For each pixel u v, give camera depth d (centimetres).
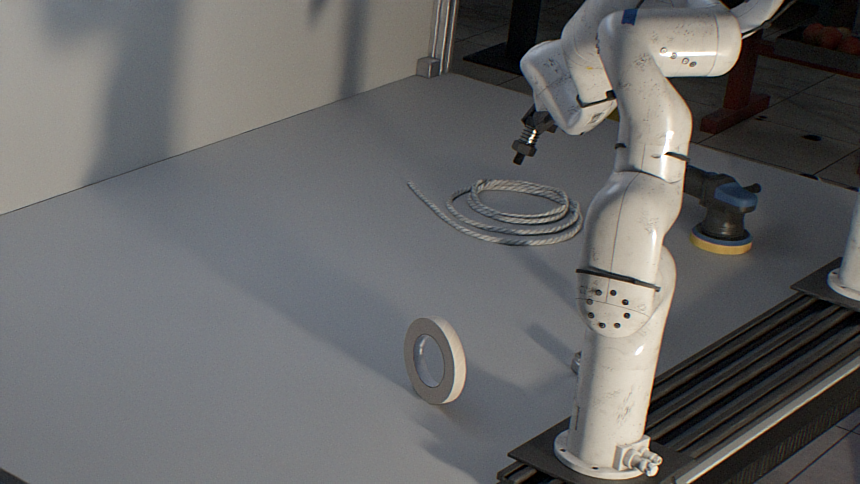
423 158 352.4
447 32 395.4
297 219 323.1
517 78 682.1
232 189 335.3
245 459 246.3
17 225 317.5
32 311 286.4
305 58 369.1
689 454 244.4
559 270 305.7
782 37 618.7
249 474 242.7
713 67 220.7
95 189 333.6
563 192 332.2
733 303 295.5
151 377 267.2
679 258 311.5
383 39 386.3
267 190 335.3
